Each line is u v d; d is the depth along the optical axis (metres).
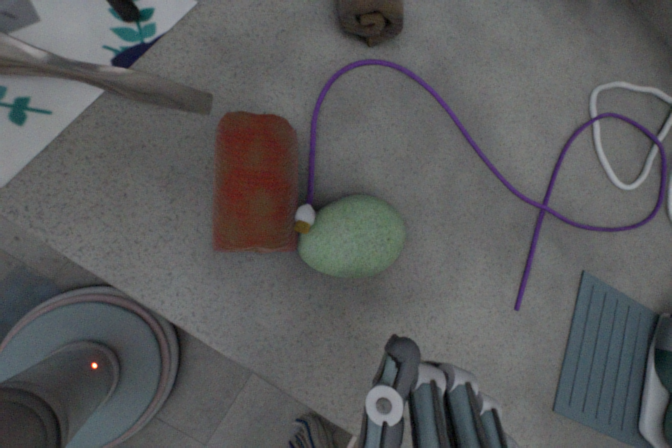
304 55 0.300
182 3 0.271
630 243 0.400
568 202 0.377
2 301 0.918
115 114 0.246
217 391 1.052
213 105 0.269
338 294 0.280
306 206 0.243
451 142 0.338
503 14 0.385
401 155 0.317
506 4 0.389
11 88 0.228
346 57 0.313
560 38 0.410
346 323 0.279
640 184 0.420
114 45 0.251
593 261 0.377
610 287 0.376
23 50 0.230
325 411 0.264
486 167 0.347
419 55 0.340
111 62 0.249
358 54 0.317
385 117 0.317
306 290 0.272
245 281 0.259
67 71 0.237
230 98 0.274
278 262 0.268
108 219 0.236
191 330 0.243
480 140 0.350
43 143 0.229
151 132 0.252
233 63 0.279
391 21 0.290
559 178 0.378
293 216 0.235
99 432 0.822
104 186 0.238
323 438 0.993
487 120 0.356
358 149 0.304
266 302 0.261
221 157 0.222
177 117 0.259
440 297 0.310
